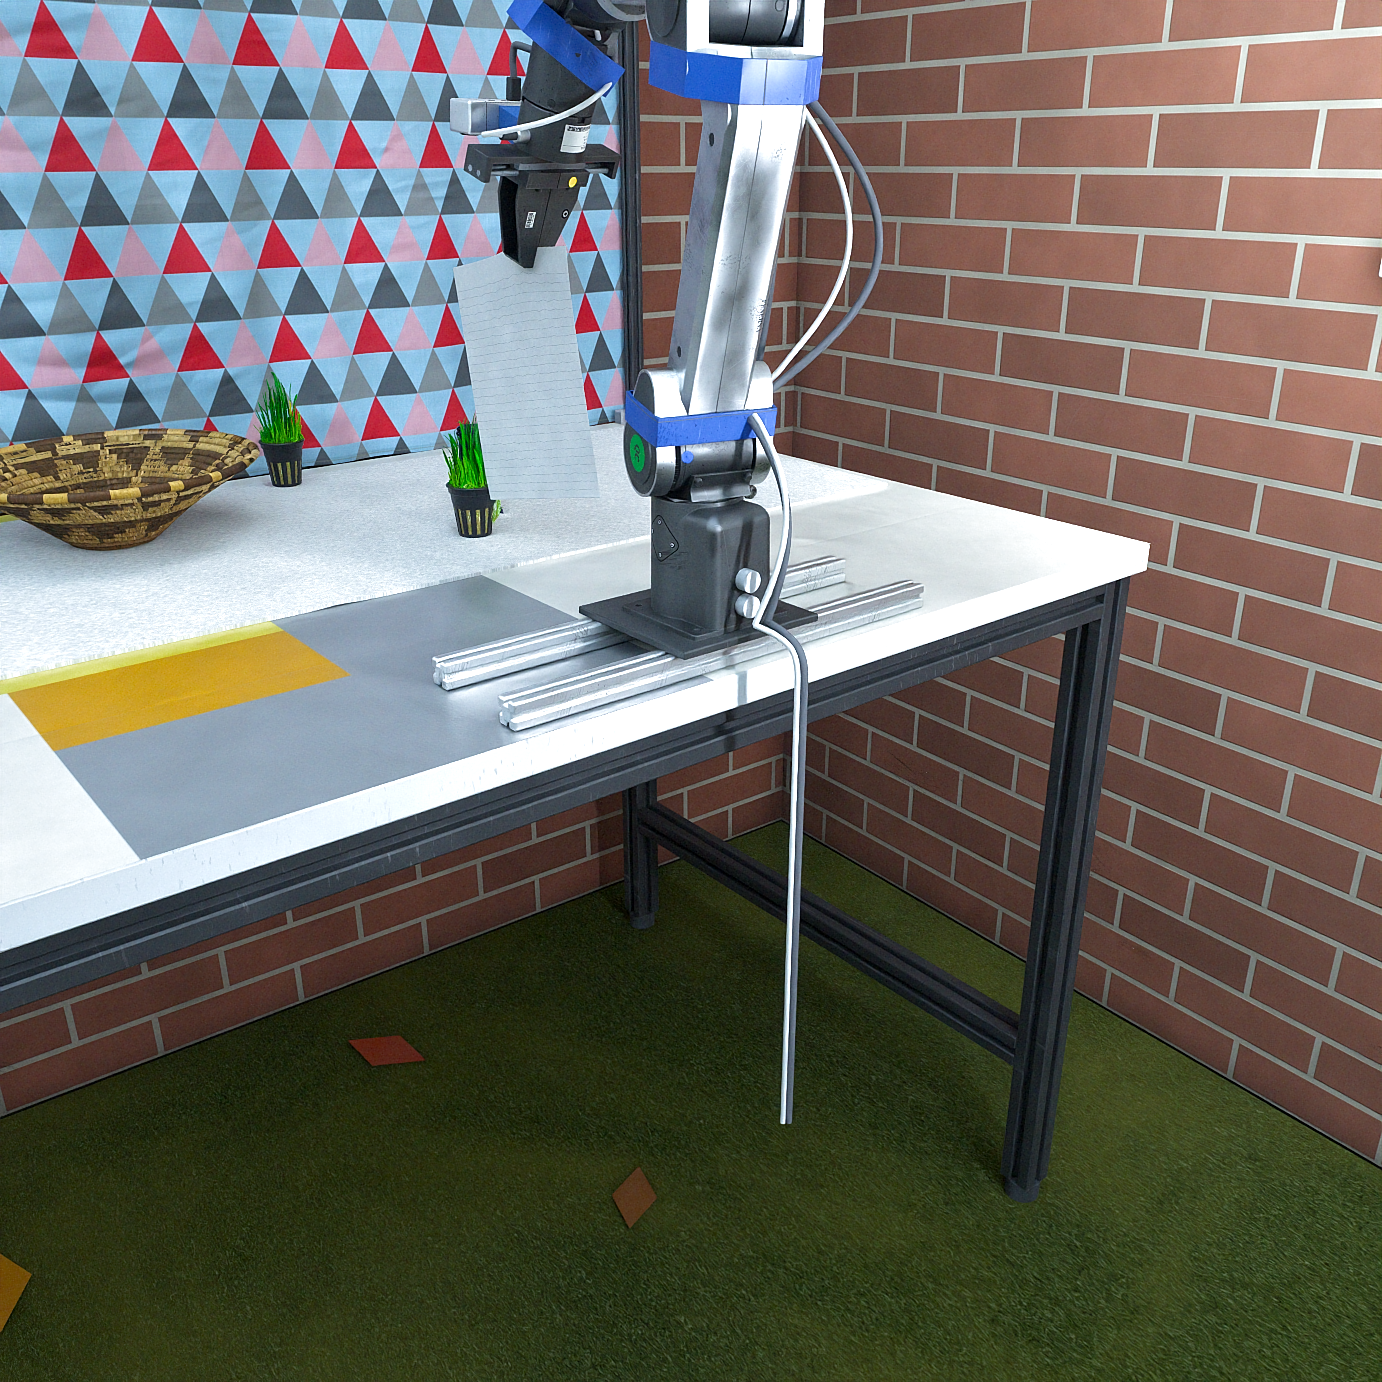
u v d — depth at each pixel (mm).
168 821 704
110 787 743
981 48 1641
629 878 2037
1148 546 1213
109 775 757
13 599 1054
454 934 2006
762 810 2354
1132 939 1788
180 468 1269
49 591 1073
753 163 756
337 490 1397
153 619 1006
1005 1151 1508
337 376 1511
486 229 1584
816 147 1916
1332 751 1484
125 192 1314
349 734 811
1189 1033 1746
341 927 1874
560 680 841
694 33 724
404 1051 1764
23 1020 1624
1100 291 1587
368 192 1472
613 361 1761
